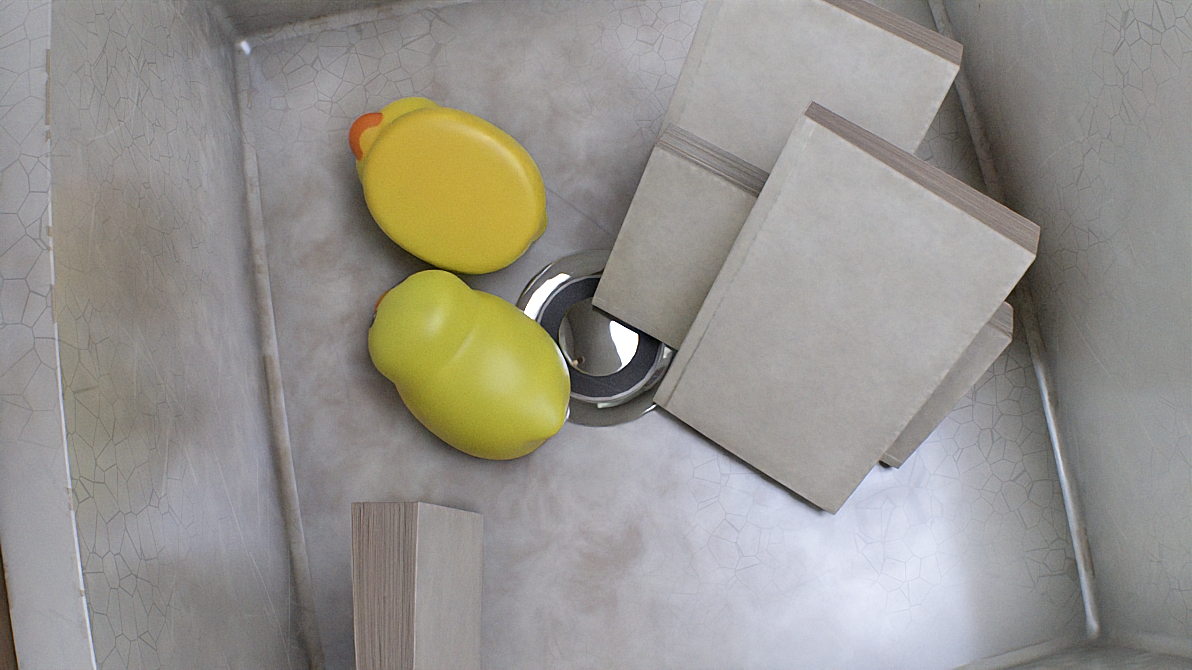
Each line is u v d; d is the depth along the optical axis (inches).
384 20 22.06
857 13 15.67
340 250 21.05
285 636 18.22
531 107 21.64
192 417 15.86
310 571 19.79
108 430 12.70
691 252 18.51
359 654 12.85
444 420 18.67
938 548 19.83
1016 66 19.27
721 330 18.33
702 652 19.48
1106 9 15.58
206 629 14.60
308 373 20.55
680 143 17.66
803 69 16.45
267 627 17.35
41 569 11.14
